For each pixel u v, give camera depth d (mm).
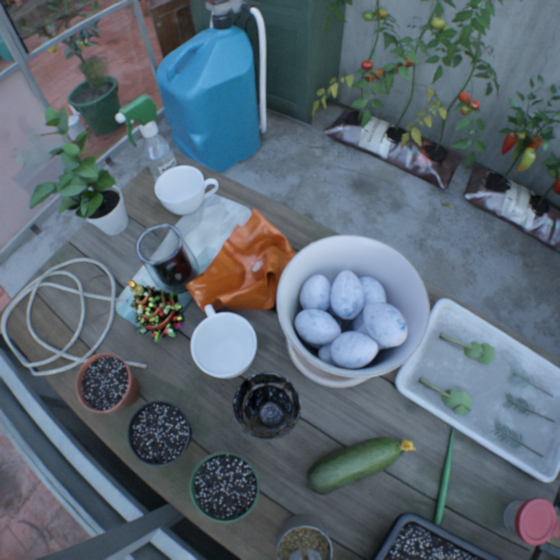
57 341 566
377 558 347
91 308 597
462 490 425
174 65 1389
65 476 460
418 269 1507
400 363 362
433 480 437
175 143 1928
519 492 412
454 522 403
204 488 394
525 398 482
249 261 628
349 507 428
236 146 1758
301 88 1749
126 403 473
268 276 533
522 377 500
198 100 1410
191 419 499
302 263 447
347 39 1746
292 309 461
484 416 475
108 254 655
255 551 402
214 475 401
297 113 1912
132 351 555
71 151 495
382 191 1742
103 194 647
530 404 469
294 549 368
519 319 1360
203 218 686
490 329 525
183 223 682
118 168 1912
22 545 959
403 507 422
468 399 482
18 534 979
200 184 682
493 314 1380
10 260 1620
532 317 1360
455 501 418
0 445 1155
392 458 425
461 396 483
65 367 535
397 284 449
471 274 1483
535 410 471
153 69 1846
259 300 565
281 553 366
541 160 1565
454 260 1523
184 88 1402
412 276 422
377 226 1632
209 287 567
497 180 1640
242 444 479
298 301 490
